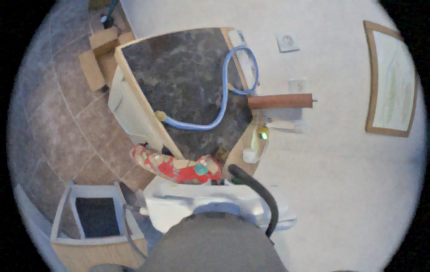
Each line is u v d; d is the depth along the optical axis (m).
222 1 0.342
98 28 0.469
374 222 0.152
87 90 0.575
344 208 0.306
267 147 0.784
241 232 0.067
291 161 0.636
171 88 0.259
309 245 0.287
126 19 0.595
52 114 0.357
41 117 0.266
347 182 0.374
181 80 0.275
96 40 0.422
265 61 0.462
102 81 0.550
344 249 0.182
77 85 0.498
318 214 0.362
